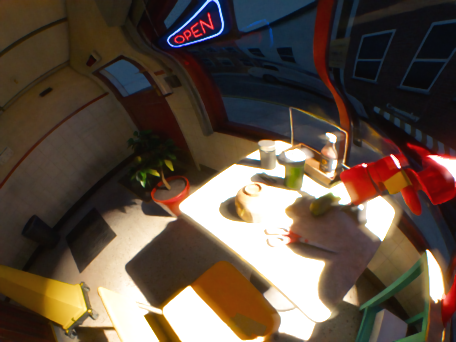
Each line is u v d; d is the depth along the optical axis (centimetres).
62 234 222.4
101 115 142.1
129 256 165.8
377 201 40.4
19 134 75.4
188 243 150.2
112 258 172.3
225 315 76.0
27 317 134.0
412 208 18.3
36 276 117.7
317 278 44.5
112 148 193.0
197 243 147.6
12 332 108.9
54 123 108.3
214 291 80.2
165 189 143.4
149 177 195.6
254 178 59.3
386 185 22.5
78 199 219.9
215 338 74.7
